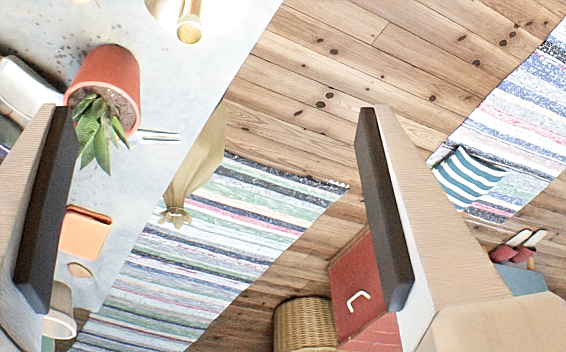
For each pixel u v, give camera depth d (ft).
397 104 5.800
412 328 0.185
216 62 1.727
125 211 2.118
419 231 0.188
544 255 8.866
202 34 1.402
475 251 0.184
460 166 6.287
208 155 4.481
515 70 5.797
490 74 5.785
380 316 6.136
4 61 1.466
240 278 7.482
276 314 8.123
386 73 5.490
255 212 6.522
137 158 1.934
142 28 1.589
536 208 7.765
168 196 4.117
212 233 6.658
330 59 5.238
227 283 7.521
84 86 1.430
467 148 6.483
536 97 6.144
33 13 1.464
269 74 5.210
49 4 1.460
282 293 7.998
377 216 0.210
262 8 1.634
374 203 0.215
